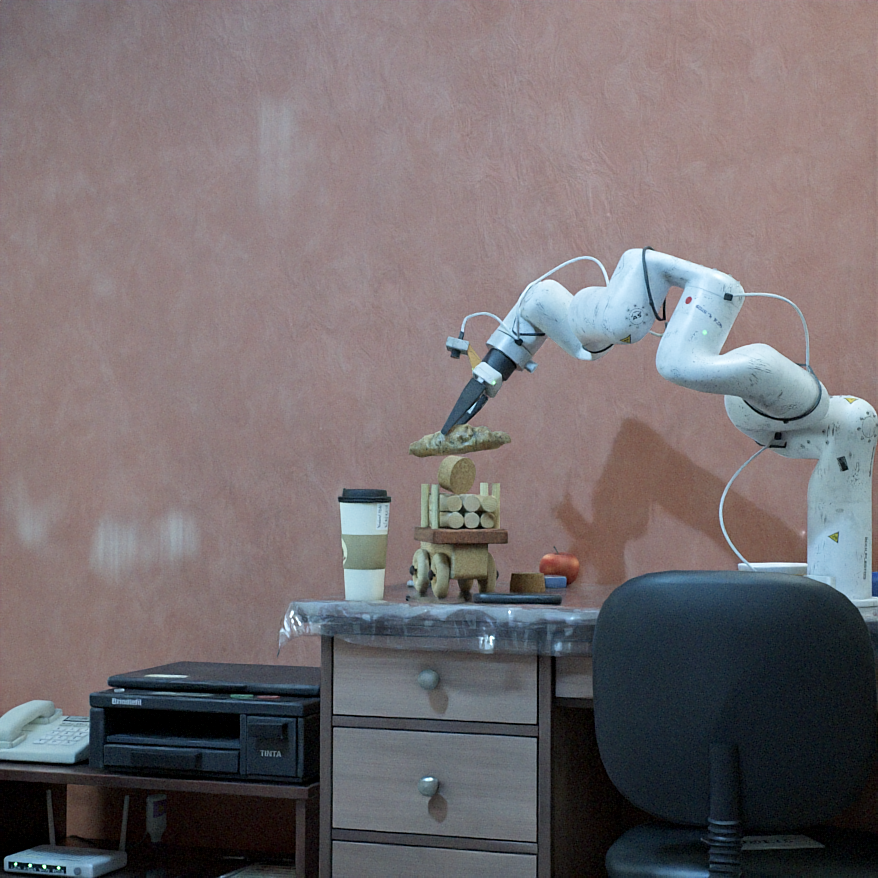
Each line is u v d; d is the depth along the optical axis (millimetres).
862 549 2846
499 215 3464
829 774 2561
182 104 3674
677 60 3361
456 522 2949
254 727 3135
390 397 3528
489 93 3473
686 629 2572
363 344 3547
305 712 3145
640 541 3372
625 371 3385
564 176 3425
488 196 3471
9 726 3389
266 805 3598
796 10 3295
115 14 3723
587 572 3402
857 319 3255
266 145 3616
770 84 3308
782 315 3296
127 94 3713
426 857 2881
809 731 2548
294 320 3593
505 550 3452
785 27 3301
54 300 3759
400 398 3522
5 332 3794
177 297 3672
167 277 3680
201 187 3659
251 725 3137
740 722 2565
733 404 2858
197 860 3484
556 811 2849
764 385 2732
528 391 3442
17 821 3537
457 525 2949
